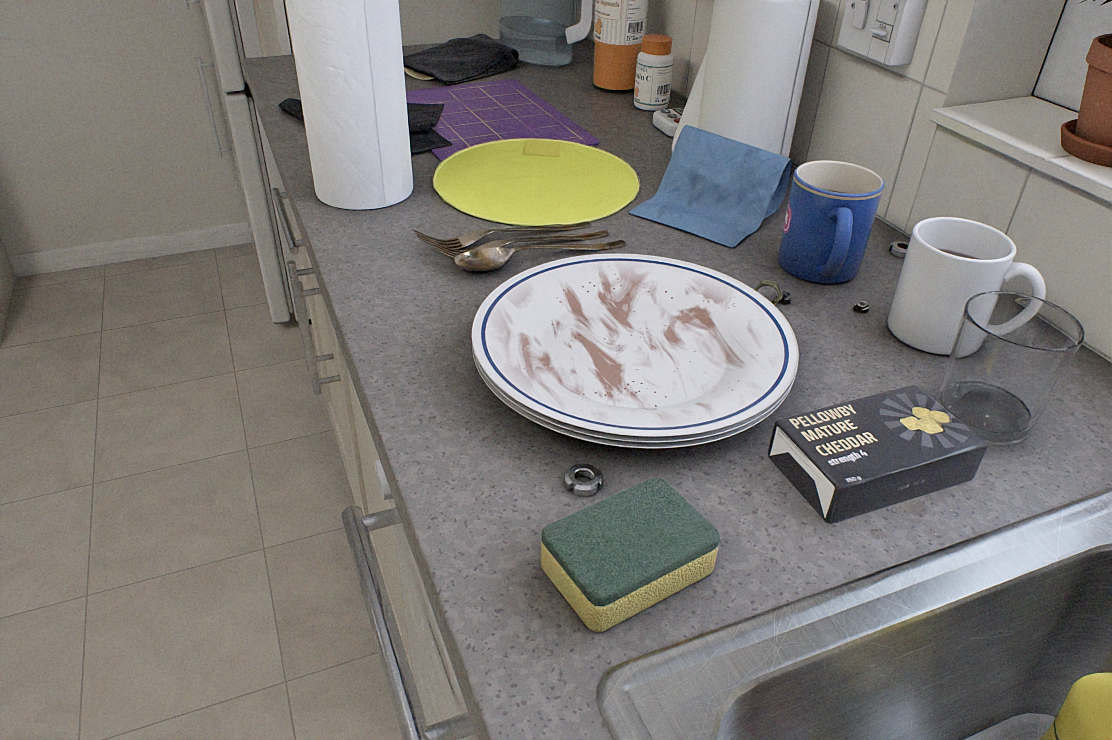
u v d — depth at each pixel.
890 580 0.507
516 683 0.447
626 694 0.441
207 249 2.722
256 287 2.534
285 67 1.339
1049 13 0.811
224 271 2.608
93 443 1.938
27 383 2.116
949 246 0.732
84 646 1.496
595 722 0.430
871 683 0.504
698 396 0.632
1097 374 0.699
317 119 0.863
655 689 0.444
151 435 1.967
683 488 0.573
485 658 0.459
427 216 0.909
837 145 0.979
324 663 1.482
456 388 0.659
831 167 0.818
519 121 1.154
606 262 0.766
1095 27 0.788
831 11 0.942
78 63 2.304
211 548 1.690
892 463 0.548
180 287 2.521
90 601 1.576
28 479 1.836
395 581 1.131
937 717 0.570
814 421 0.581
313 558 1.676
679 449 0.606
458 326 0.732
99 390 2.101
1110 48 0.669
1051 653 0.589
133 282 2.537
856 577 0.513
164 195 2.591
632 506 0.513
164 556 1.670
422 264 0.821
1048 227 0.746
